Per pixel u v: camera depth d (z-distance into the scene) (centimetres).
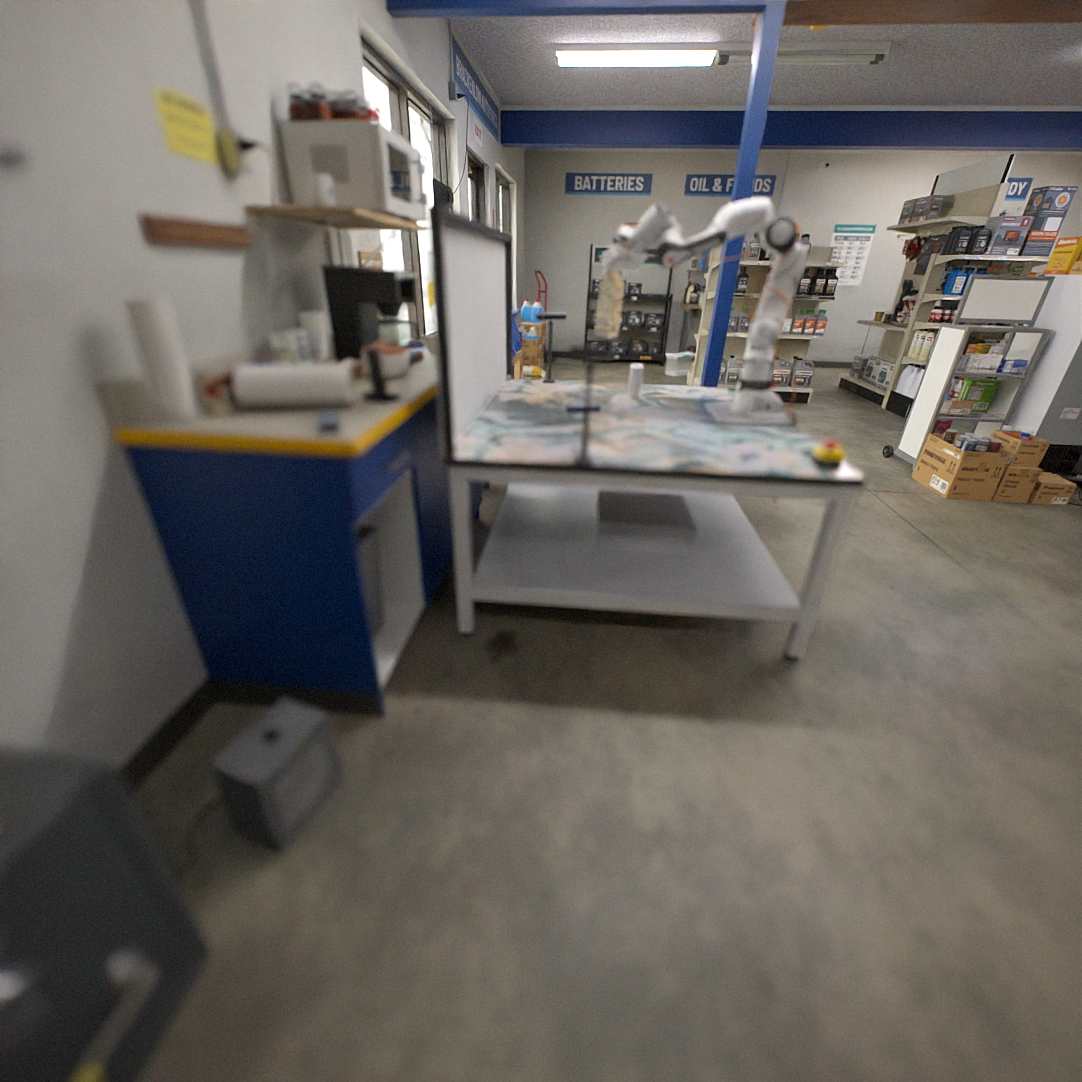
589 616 212.0
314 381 137.0
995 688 179.9
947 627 211.0
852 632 206.5
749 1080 90.8
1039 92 463.6
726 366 570.9
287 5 179.4
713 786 142.9
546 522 235.6
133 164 124.9
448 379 152.7
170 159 135.4
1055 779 147.5
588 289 789.6
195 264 146.2
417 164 210.5
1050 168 673.9
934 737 160.0
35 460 107.2
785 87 467.4
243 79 160.3
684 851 126.6
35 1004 67.6
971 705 172.5
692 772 146.8
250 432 122.6
